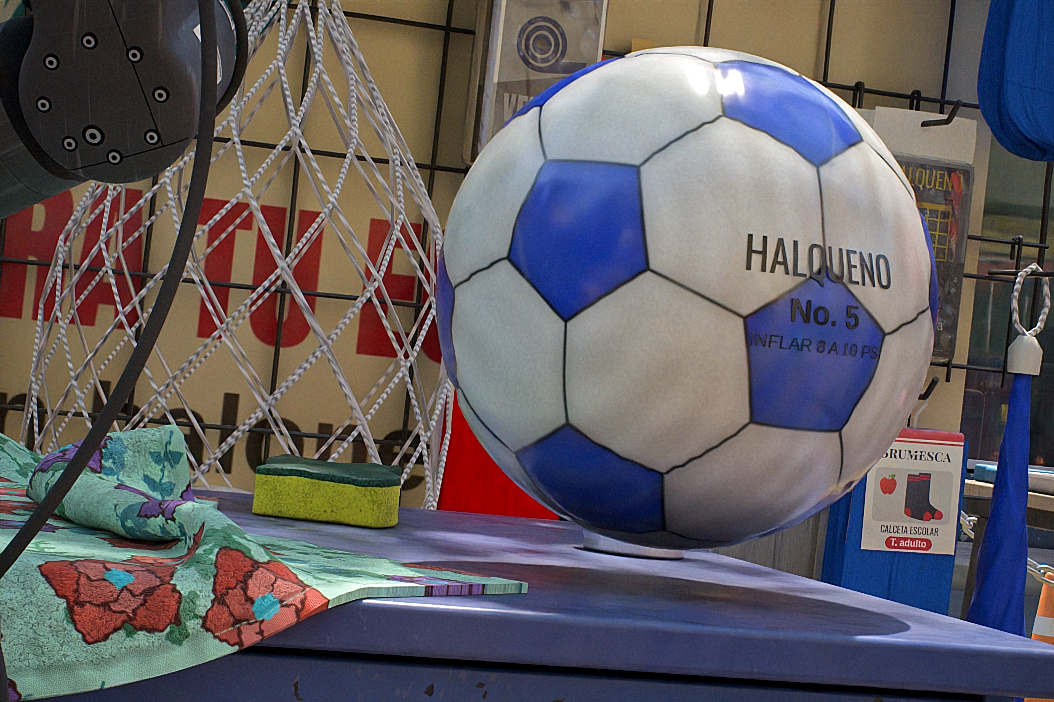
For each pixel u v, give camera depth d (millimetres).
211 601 965
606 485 1126
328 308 1949
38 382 1756
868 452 1146
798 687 1075
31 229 1878
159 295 737
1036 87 1987
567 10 1900
